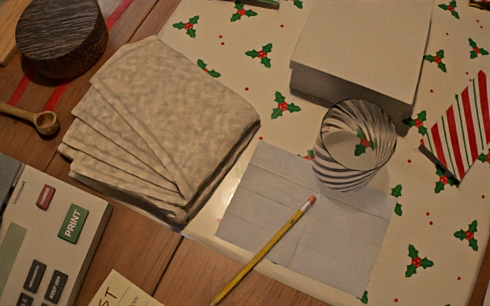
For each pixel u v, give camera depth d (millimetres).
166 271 478
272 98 551
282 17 595
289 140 532
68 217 459
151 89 517
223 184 512
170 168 484
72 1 532
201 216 499
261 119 541
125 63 531
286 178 515
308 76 514
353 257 483
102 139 505
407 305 464
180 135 498
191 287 472
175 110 508
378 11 519
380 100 492
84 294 466
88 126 511
